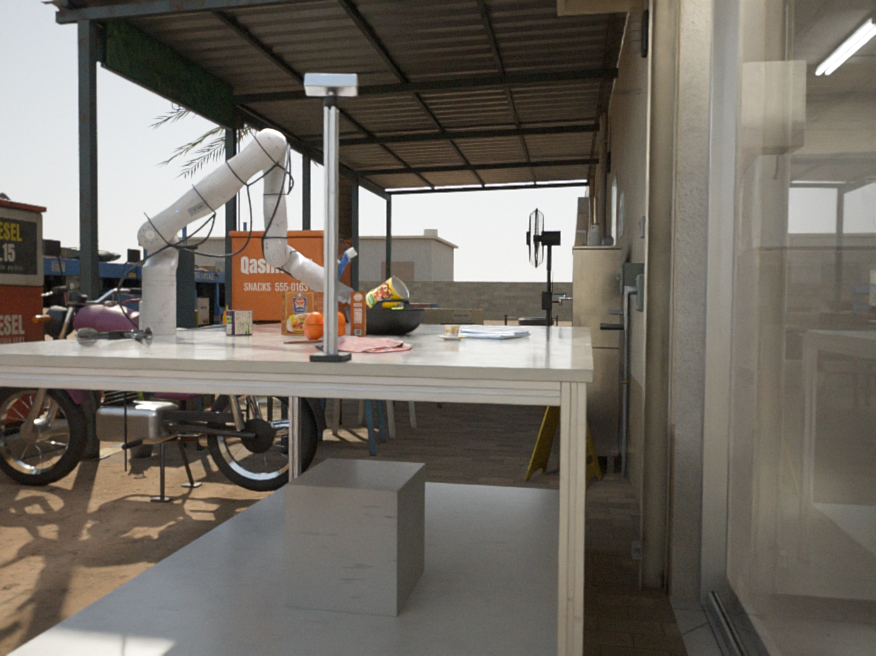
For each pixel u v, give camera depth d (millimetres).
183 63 5579
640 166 3890
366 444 5205
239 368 1315
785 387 2327
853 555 2310
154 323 2139
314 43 5427
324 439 5375
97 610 1871
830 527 2319
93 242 4607
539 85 6550
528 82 6049
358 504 1856
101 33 4670
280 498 2927
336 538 1870
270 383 1326
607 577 2749
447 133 8085
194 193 2113
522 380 1221
